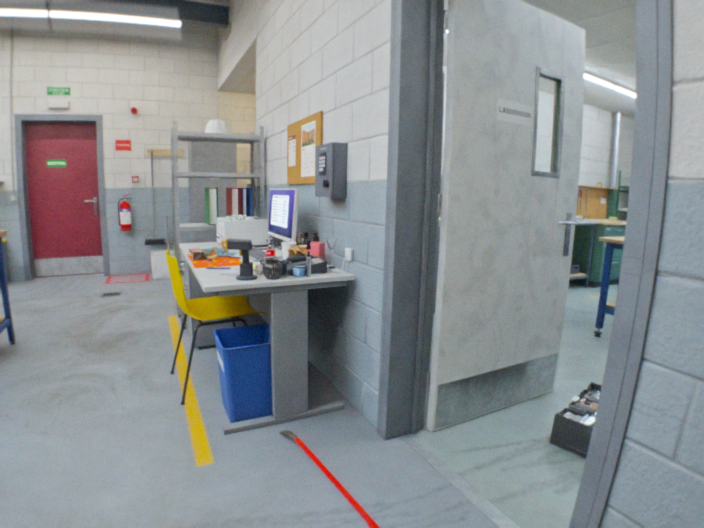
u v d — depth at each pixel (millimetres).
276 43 3036
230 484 1537
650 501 802
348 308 2168
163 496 1439
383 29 1681
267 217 3494
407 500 1479
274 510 1411
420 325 1827
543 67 1867
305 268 1953
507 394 2144
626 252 844
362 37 1847
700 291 715
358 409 2136
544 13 1818
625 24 2802
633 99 4964
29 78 4489
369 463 1703
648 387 817
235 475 1593
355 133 1974
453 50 1618
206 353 2848
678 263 752
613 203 5957
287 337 1941
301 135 2596
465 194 1769
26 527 1190
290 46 2754
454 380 1937
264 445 1810
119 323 3408
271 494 1495
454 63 1628
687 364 741
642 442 827
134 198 5353
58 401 2055
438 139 1717
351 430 1955
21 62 4406
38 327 3192
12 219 4695
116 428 1860
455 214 1762
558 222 2095
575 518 970
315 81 2383
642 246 810
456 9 1588
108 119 5024
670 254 766
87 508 1328
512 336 2076
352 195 2045
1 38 4236
